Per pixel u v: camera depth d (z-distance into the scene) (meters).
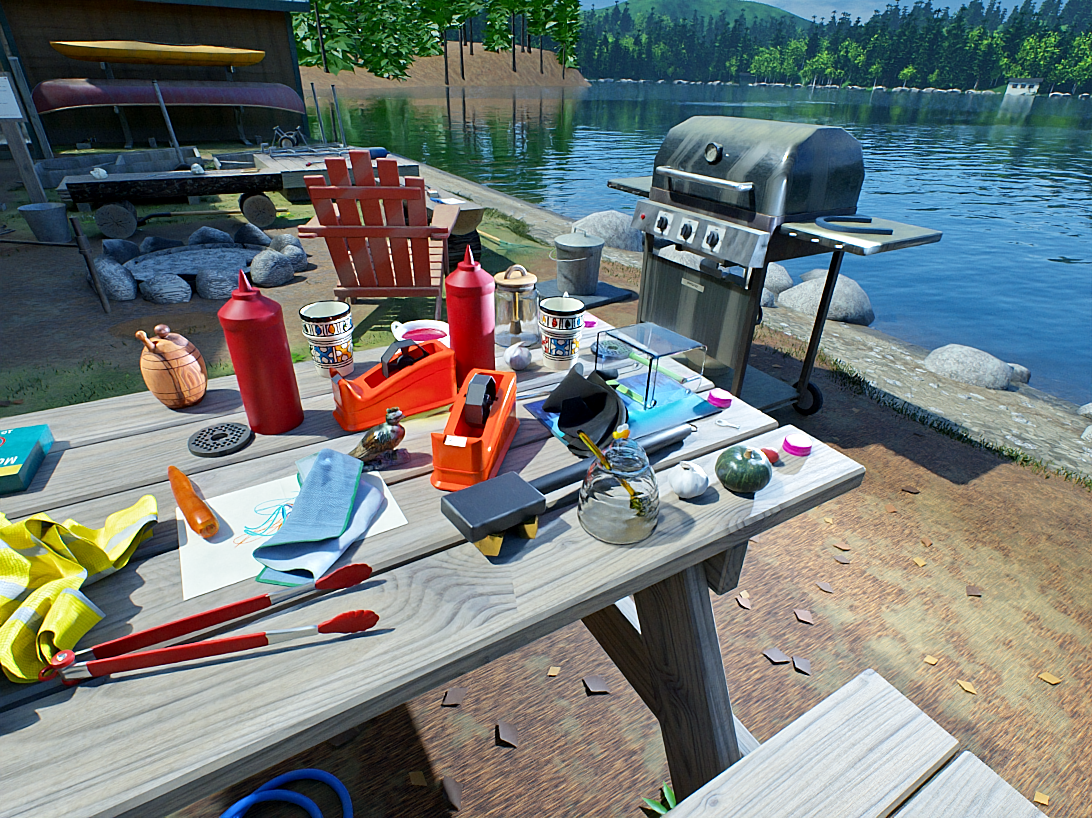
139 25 9.731
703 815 0.713
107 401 0.938
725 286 2.062
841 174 1.891
